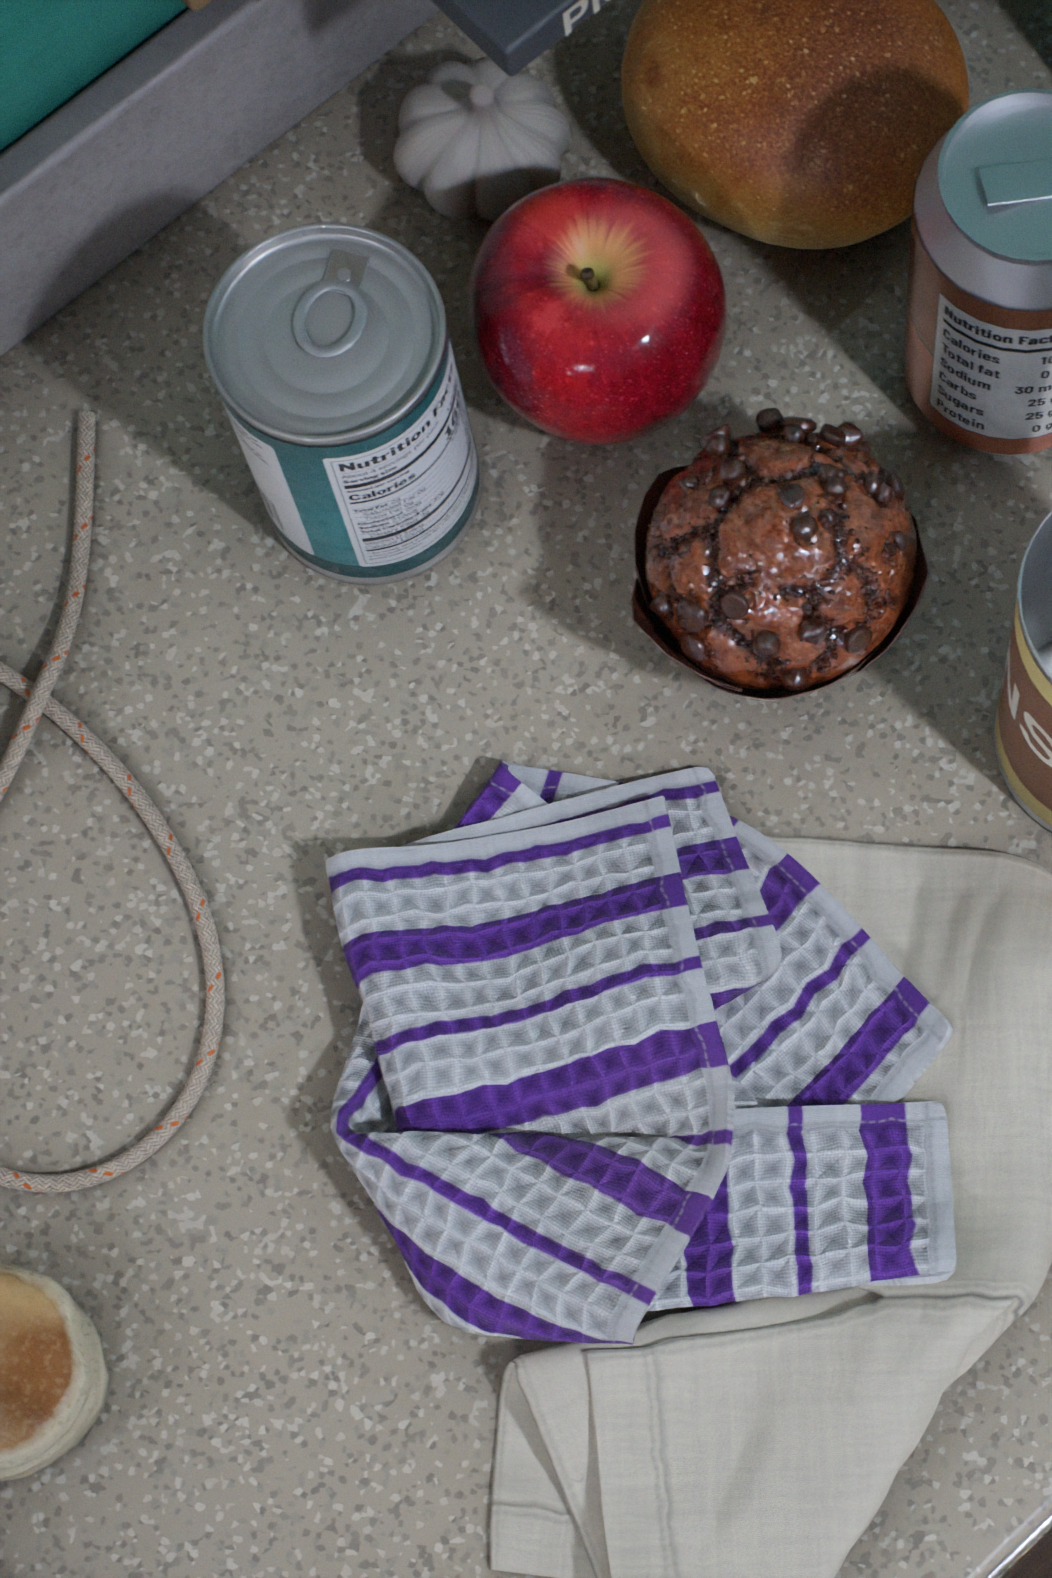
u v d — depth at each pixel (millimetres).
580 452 947
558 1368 850
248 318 850
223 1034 895
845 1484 837
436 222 969
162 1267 876
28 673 926
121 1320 872
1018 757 886
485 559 937
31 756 919
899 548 866
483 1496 858
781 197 922
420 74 984
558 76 983
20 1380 833
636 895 886
